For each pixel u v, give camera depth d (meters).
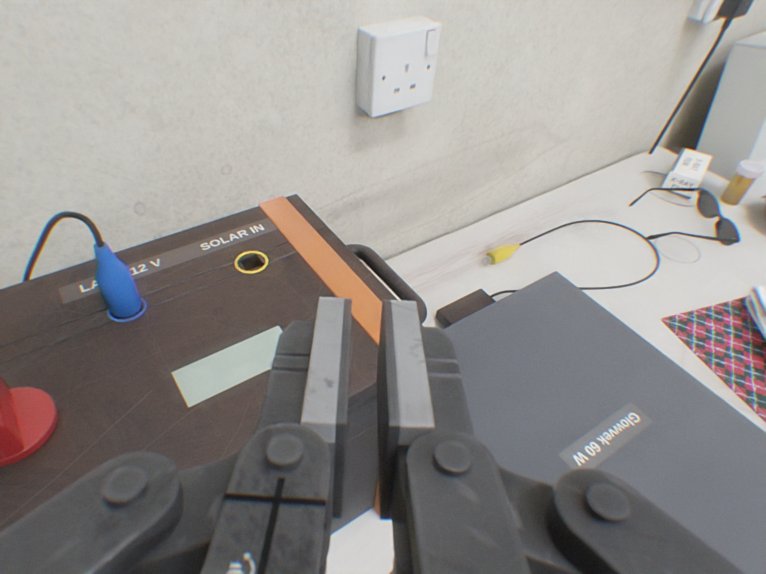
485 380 0.604
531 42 0.700
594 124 0.917
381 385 0.098
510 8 0.642
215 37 0.466
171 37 0.446
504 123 0.773
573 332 0.662
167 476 0.065
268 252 0.418
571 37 0.739
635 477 0.530
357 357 0.348
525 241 0.798
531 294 0.706
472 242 0.809
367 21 0.542
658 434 0.566
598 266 0.783
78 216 0.313
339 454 0.079
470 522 0.062
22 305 0.366
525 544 0.066
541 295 0.706
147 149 0.494
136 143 0.484
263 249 0.420
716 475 0.536
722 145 1.018
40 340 0.346
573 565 0.064
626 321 0.706
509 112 0.764
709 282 0.769
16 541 0.057
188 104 0.489
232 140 0.538
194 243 0.420
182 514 0.066
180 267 0.401
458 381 0.091
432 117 0.681
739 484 0.531
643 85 0.929
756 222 0.880
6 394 0.296
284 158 0.588
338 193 0.669
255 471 0.067
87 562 0.056
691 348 0.674
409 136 0.678
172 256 0.408
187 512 0.067
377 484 0.472
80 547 0.057
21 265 0.495
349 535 0.494
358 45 0.550
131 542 0.058
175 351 0.344
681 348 0.677
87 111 0.445
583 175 1.010
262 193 0.601
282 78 0.527
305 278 0.398
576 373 0.617
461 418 0.083
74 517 0.060
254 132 0.546
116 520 0.060
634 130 1.014
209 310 0.371
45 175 0.457
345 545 0.487
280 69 0.520
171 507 0.062
